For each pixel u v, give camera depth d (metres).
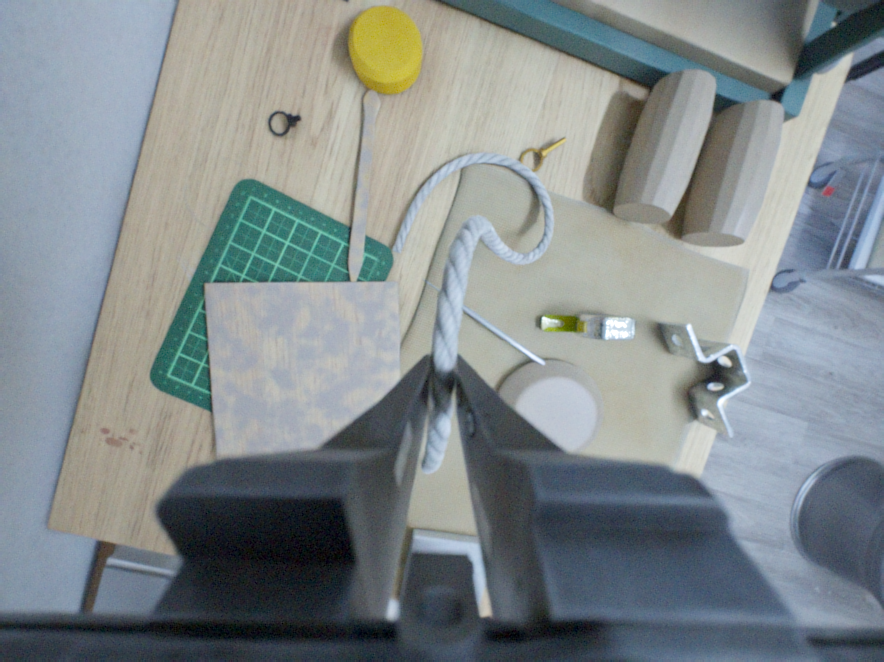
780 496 1.402
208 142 0.323
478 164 0.342
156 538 0.350
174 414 0.341
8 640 0.050
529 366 0.357
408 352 0.354
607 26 0.316
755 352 1.338
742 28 0.312
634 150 0.324
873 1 0.265
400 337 0.354
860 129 1.297
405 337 0.353
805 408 1.378
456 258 0.119
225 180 0.327
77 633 0.052
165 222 0.325
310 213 0.333
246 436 0.333
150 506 0.346
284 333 0.328
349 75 0.328
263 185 0.327
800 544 1.414
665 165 0.302
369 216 0.341
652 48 0.321
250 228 0.329
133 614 0.053
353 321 0.333
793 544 1.427
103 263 0.333
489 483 0.074
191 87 0.318
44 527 0.356
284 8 0.319
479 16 0.334
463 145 0.343
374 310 0.334
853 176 1.311
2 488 0.302
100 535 0.345
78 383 0.345
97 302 0.339
